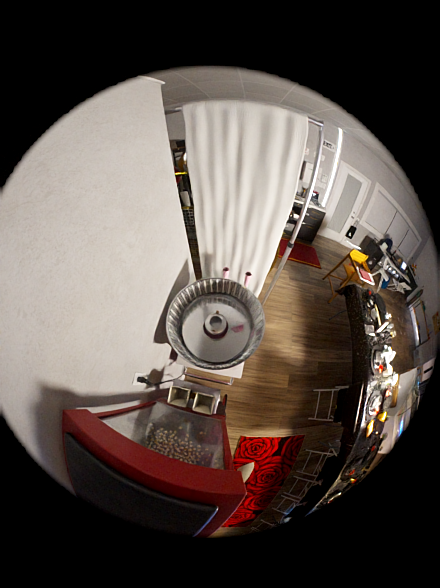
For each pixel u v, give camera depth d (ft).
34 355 0.439
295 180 1.531
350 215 6.052
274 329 5.675
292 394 4.271
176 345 2.444
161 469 0.442
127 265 1.493
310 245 8.222
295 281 6.798
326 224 7.945
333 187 5.157
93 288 1.065
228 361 2.574
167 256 2.428
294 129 0.706
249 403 4.339
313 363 4.740
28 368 0.350
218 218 2.683
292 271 7.134
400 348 3.297
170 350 3.339
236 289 2.967
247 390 4.598
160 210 1.829
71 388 0.759
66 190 0.463
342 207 6.036
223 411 2.631
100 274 1.122
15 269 0.271
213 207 2.477
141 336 2.032
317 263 7.359
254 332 2.759
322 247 8.203
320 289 6.464
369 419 1.219
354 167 2.720
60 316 0.727
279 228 2.483
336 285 6.525
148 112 0.527
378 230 5.123
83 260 0.888
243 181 1.846
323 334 5.284
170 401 2.130
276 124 0.749
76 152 0.309
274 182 1.705
